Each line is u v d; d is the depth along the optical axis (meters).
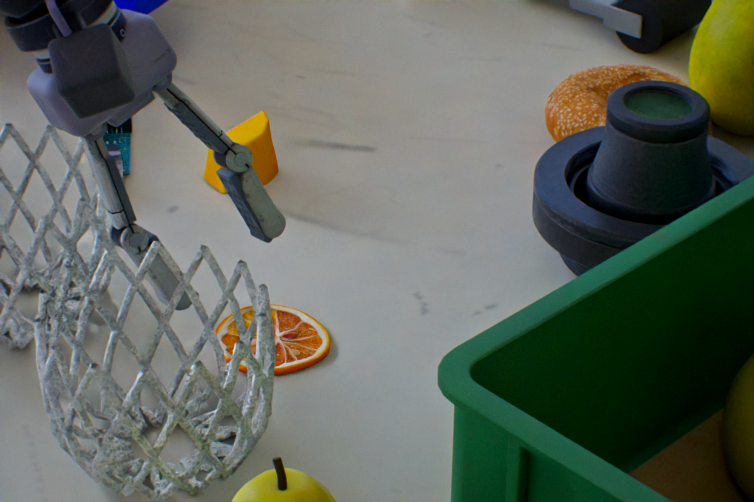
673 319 0.700
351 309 0.825
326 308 0.826
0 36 1.063
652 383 0.709
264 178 0.915
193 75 1.018
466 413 0.608
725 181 0.856
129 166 0.929
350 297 0.833
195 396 0.762
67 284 0.723
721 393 0.754
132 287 0.748
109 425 0.754
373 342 0.804
